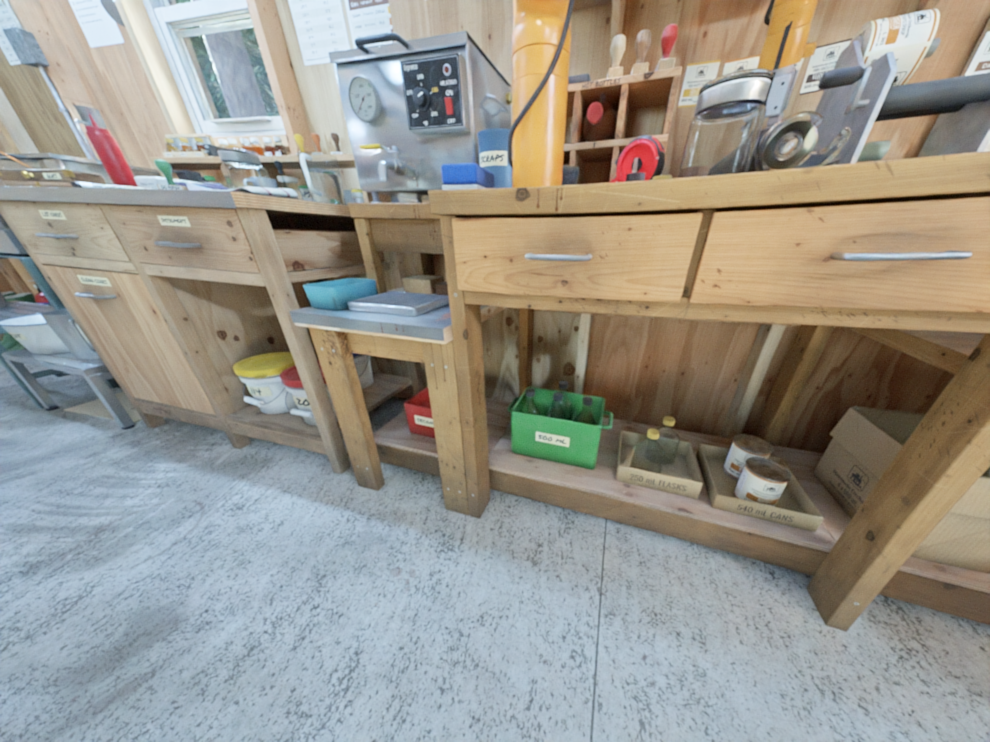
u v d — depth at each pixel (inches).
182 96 57.64
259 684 26.24
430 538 37.42
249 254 34.13
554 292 23.91
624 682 26.08
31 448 53.51
